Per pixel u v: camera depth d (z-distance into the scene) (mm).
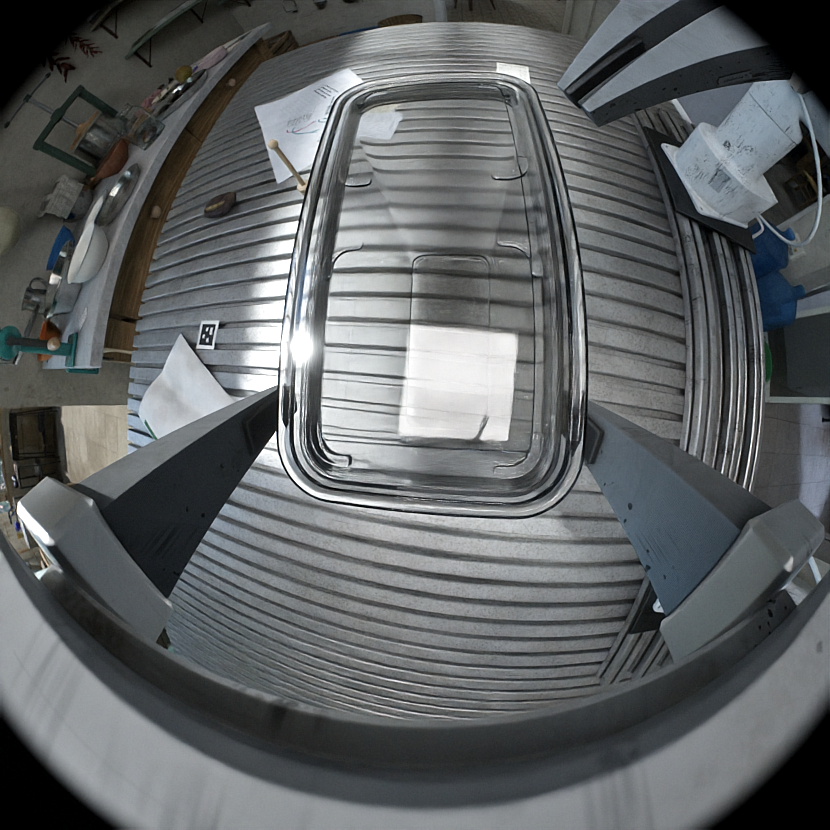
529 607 274
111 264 359
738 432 198
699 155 136
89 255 301
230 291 324
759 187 100
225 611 347
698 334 211
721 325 213
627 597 251
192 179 349
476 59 255
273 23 555
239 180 333
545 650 269
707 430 209
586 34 420
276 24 572
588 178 253
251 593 340
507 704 277
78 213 386
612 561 267
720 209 167
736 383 201
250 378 319
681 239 217
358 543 302
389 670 303
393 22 673
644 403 249
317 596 314
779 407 779
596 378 269
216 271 329
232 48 325
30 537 891
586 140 240
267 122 318
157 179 411
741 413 196
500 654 281
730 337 197
